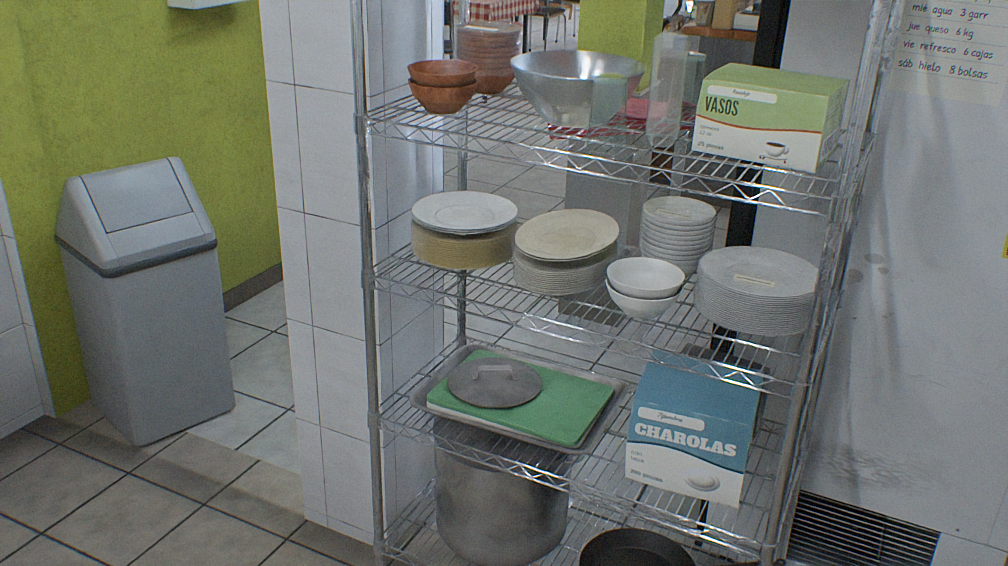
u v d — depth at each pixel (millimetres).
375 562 2219
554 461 2028
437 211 1941
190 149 3233
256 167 3576
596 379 2158
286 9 1857
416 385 2320
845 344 1968
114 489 2581
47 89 2661
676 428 1741
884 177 1797
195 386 2813
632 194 3346
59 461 2691
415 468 2423
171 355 2714
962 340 1849
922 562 2312
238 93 3392
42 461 2689
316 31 1844
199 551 2362
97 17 2762
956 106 1689
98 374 2800
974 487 1958
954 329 1848
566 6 10538
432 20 1997
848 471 2082
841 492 2111
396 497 2357
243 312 3597
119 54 2866
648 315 1693
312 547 2388
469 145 5788
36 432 2821
